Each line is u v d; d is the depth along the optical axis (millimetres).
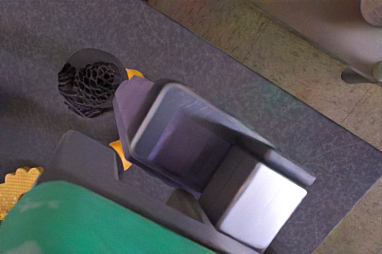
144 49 233
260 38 917
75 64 169
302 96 931
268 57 924
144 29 230
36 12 242
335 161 225
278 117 226
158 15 226
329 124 220
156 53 232
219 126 52
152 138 51
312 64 906
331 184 229
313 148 226
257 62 933
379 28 646
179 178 53
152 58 233
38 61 251
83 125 256
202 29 942
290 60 915
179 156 52
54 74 251
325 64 900
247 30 919
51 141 265
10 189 273
